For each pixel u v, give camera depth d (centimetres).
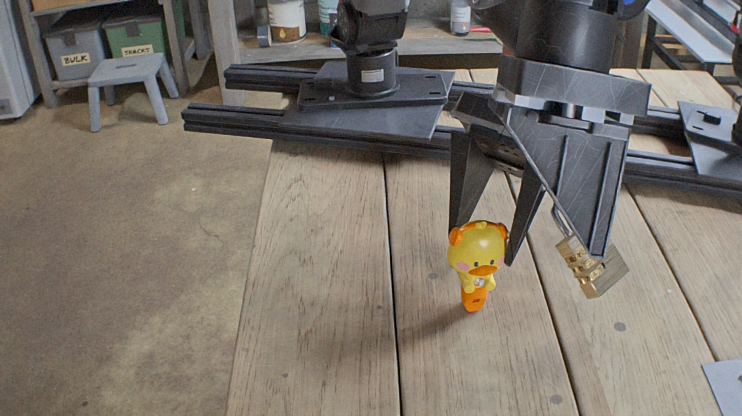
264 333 55.1
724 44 177.0
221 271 184.3
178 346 161.0
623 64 258.2
